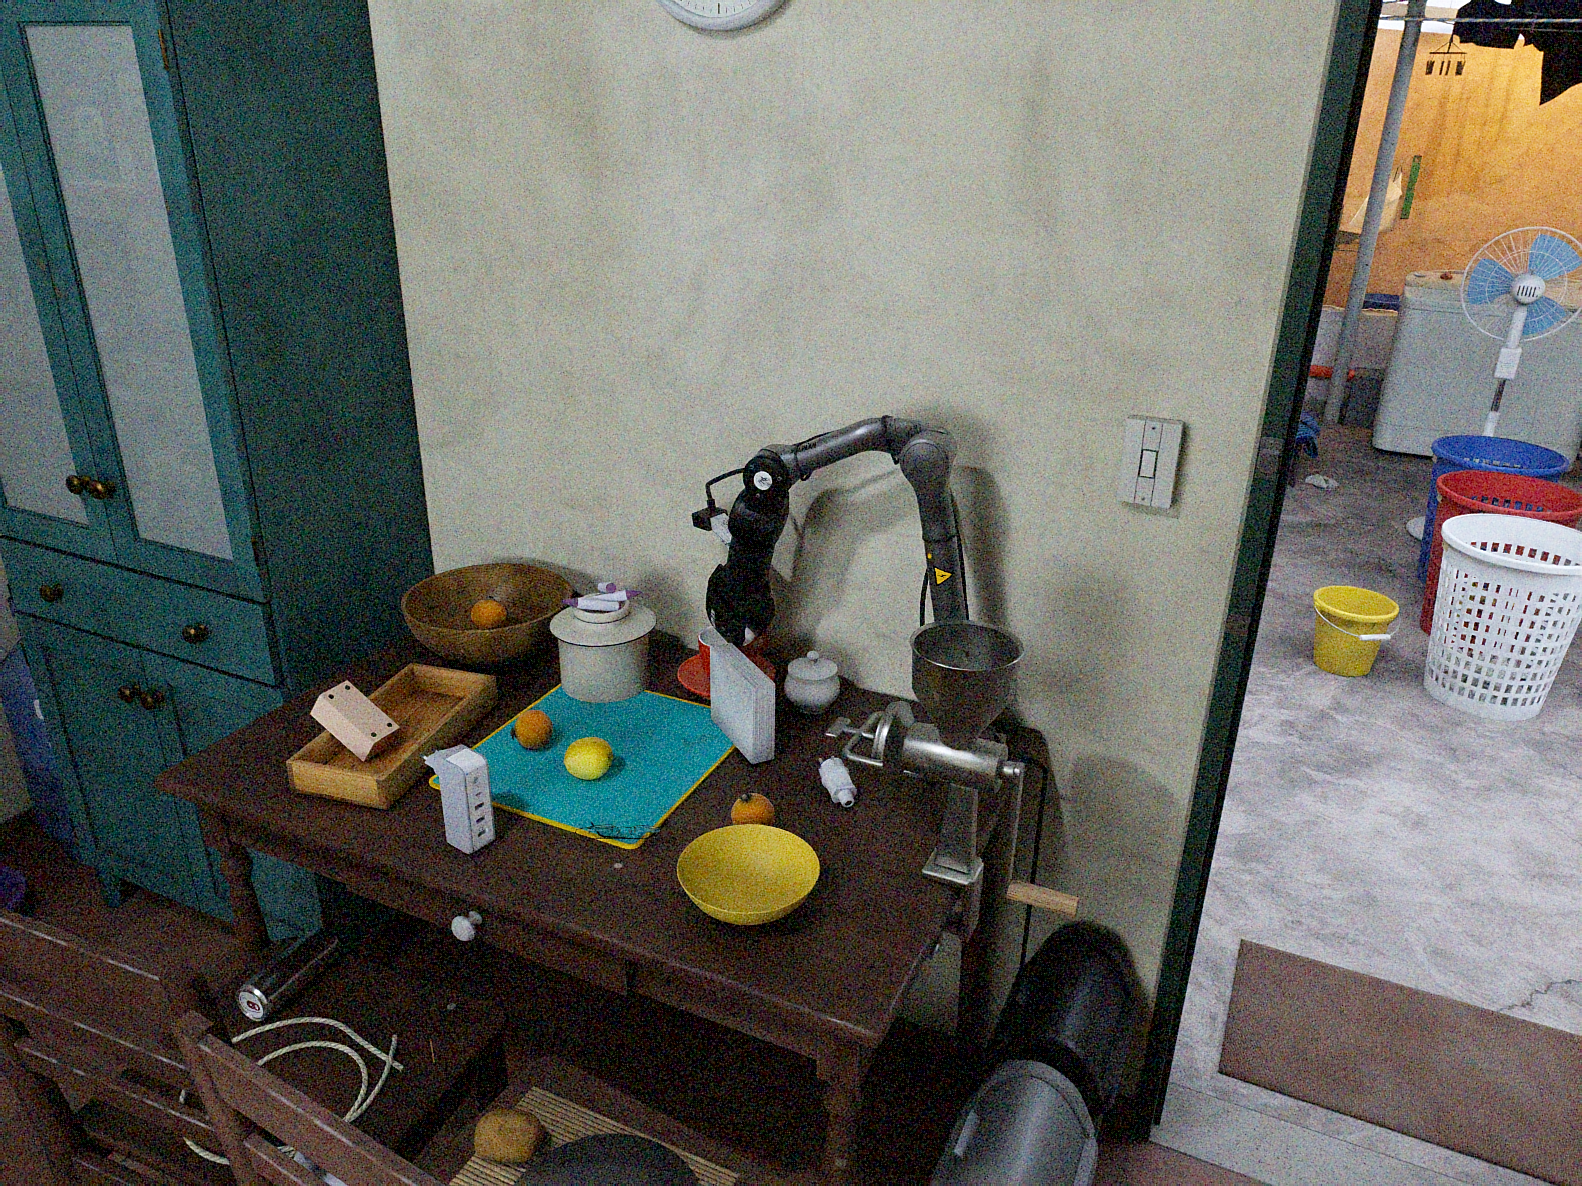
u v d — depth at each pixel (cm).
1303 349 148.8
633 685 185.2
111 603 207.0
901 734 140.2
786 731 177.7
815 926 137.2
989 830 155.8
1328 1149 199.2
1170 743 171.8
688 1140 145.2
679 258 177.6
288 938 177.7
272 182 174.9
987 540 172.6
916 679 134.1
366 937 244.0
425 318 203.1
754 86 162.9
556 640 204.9
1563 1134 202.2
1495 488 386.0
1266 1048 219.1
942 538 156.8
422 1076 153.8
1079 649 172.6
